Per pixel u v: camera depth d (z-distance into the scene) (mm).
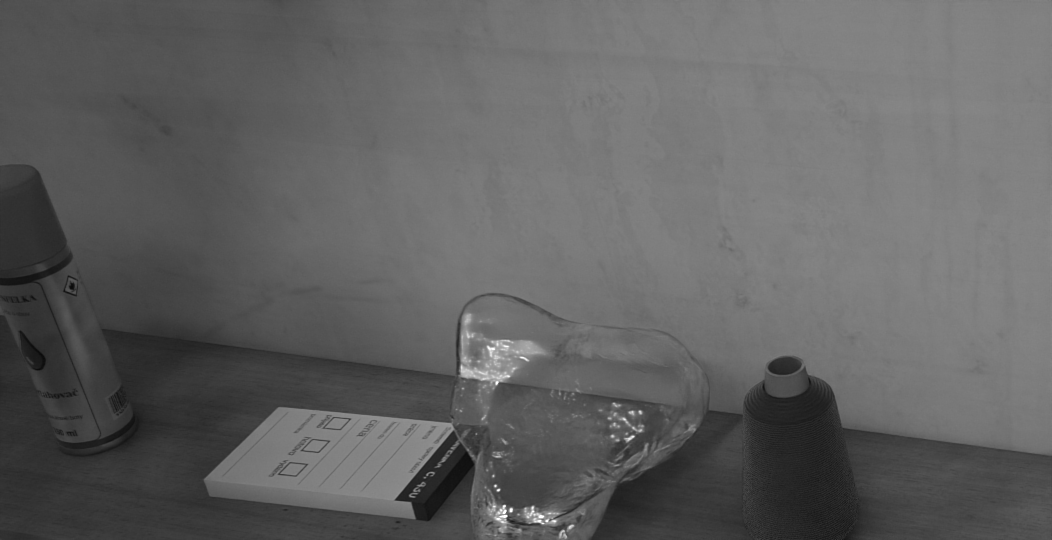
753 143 812
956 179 785
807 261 840
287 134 908
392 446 875
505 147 864
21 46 937
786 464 748
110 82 930
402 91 865
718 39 785
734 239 848
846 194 810
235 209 953
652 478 854
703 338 891
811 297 852
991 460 850
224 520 844
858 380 872
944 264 814
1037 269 798
